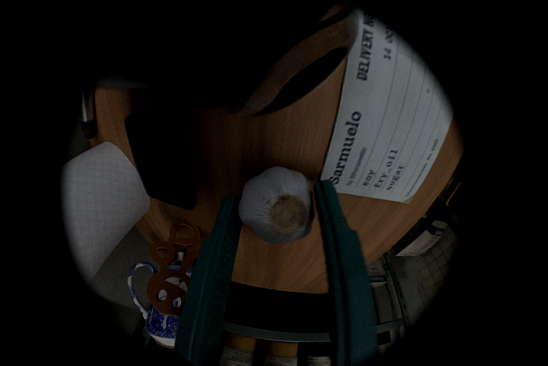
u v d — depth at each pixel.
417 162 0.070
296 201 0.070
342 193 0.102
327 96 0.065
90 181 0.074
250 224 0.075
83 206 0.064
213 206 0.135
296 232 0.072
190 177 0.114
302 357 0.284
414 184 0.080
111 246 0.095
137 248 0.256
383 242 0.131
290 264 0.187
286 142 0.086
